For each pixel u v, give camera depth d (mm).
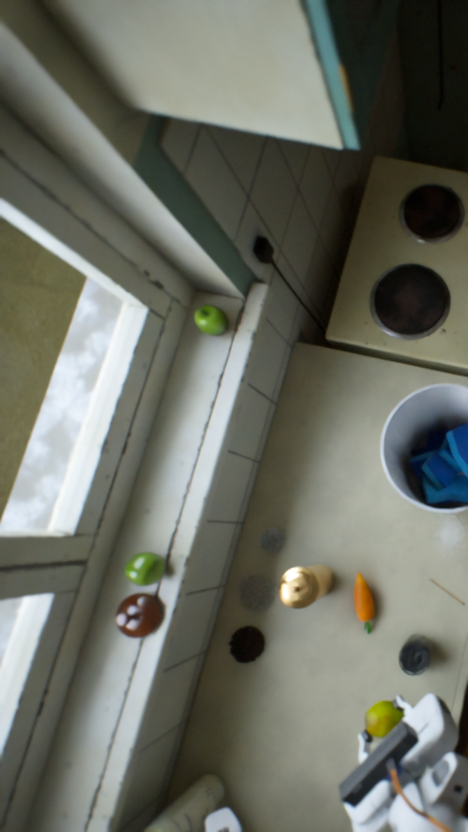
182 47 442
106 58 473
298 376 1097
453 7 1263
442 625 1016
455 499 932
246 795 969
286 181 919
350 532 1045
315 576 899
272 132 522
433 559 1036
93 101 501
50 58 449
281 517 1050
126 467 798
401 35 1366
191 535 814
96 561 776
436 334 1102
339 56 422
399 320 1094
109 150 540
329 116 484
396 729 620
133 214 668
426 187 1143
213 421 843
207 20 411
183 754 981
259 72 451
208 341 865
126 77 491
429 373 1096
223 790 960
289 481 1062
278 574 1033
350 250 1133
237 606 1023
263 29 408
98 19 433
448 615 1019
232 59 443
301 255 1054
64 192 588
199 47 438
